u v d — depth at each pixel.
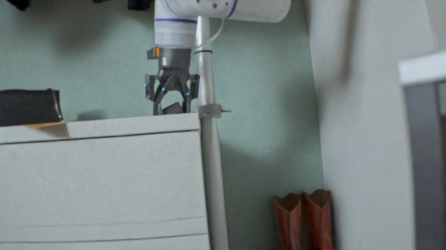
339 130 1.110
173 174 0.692
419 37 0.647
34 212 0.659
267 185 1.255
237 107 1.272
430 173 0.208
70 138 0.681
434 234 0.203
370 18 0.852
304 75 1.306
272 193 1.254
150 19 1.275
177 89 0.841
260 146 1.266
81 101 1.225
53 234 0.658
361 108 0.949
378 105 0.855
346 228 1.086
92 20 1.256
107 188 0.678
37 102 1.018
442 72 0.201
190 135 0.702
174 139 0.698
